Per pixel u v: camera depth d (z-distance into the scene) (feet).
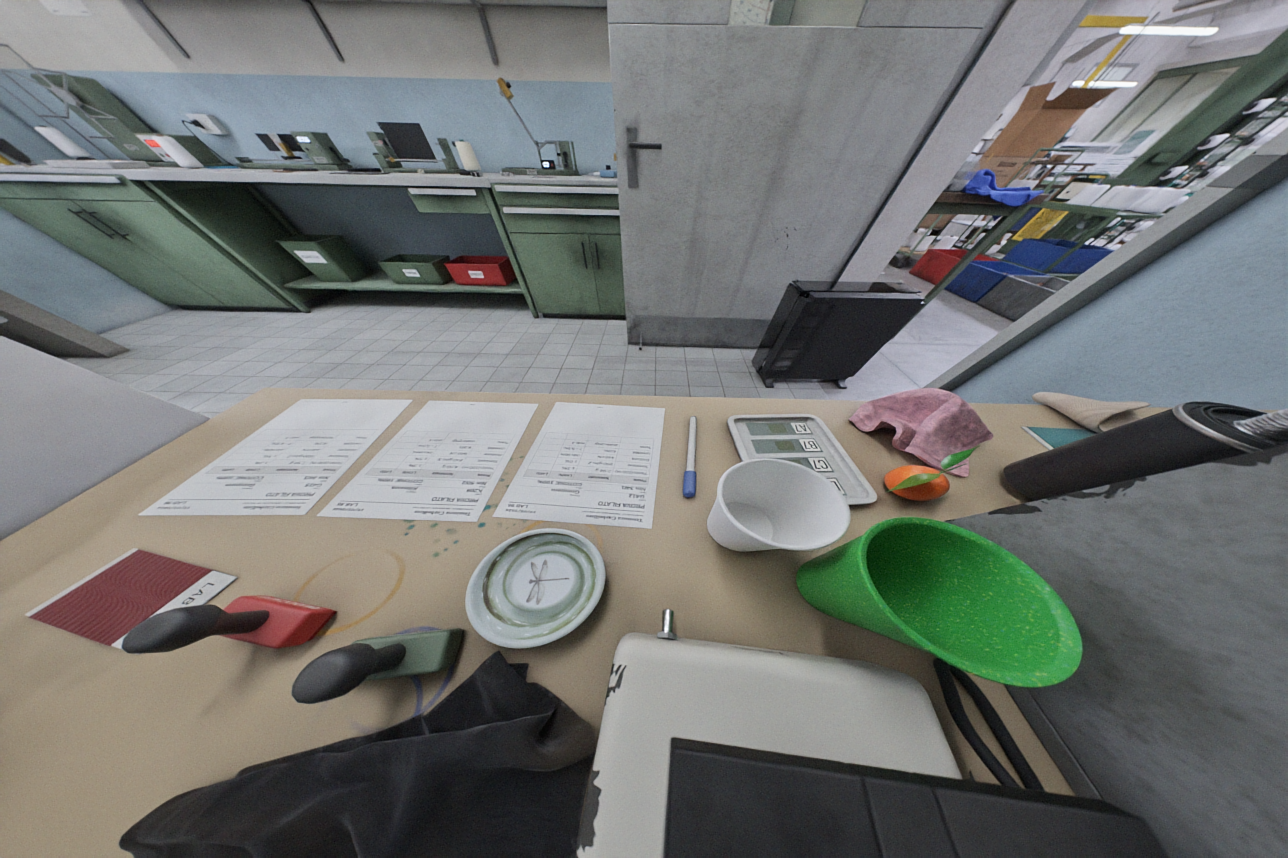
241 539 0.744
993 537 0.584
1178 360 1.695
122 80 4.929
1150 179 11.369
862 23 2.631
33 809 0.437
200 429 1.032
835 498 0.555
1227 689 0.346
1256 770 0.328
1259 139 8.877
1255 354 1.480
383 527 0.774
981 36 2.741
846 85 2.954
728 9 2.600
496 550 0.664
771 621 0.631
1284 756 0.314
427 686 0.545
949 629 0.462
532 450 0.983
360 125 5.359
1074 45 20.792
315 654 0.577
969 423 0.960
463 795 0.431
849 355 4.640
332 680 0.403
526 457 0.959
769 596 0.667
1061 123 12.065
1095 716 0.445
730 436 1.050
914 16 2.588
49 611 0.616
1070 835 0.213
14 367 0.848
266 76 4.859
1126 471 0.670
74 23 4.429
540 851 0.415
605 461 0.952
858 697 0.445
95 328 6.187
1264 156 1.397
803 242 4.283
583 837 0.349
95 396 0.974
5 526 0.845
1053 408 1.203
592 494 0.859
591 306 6.769
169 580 0.663
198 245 5.704
